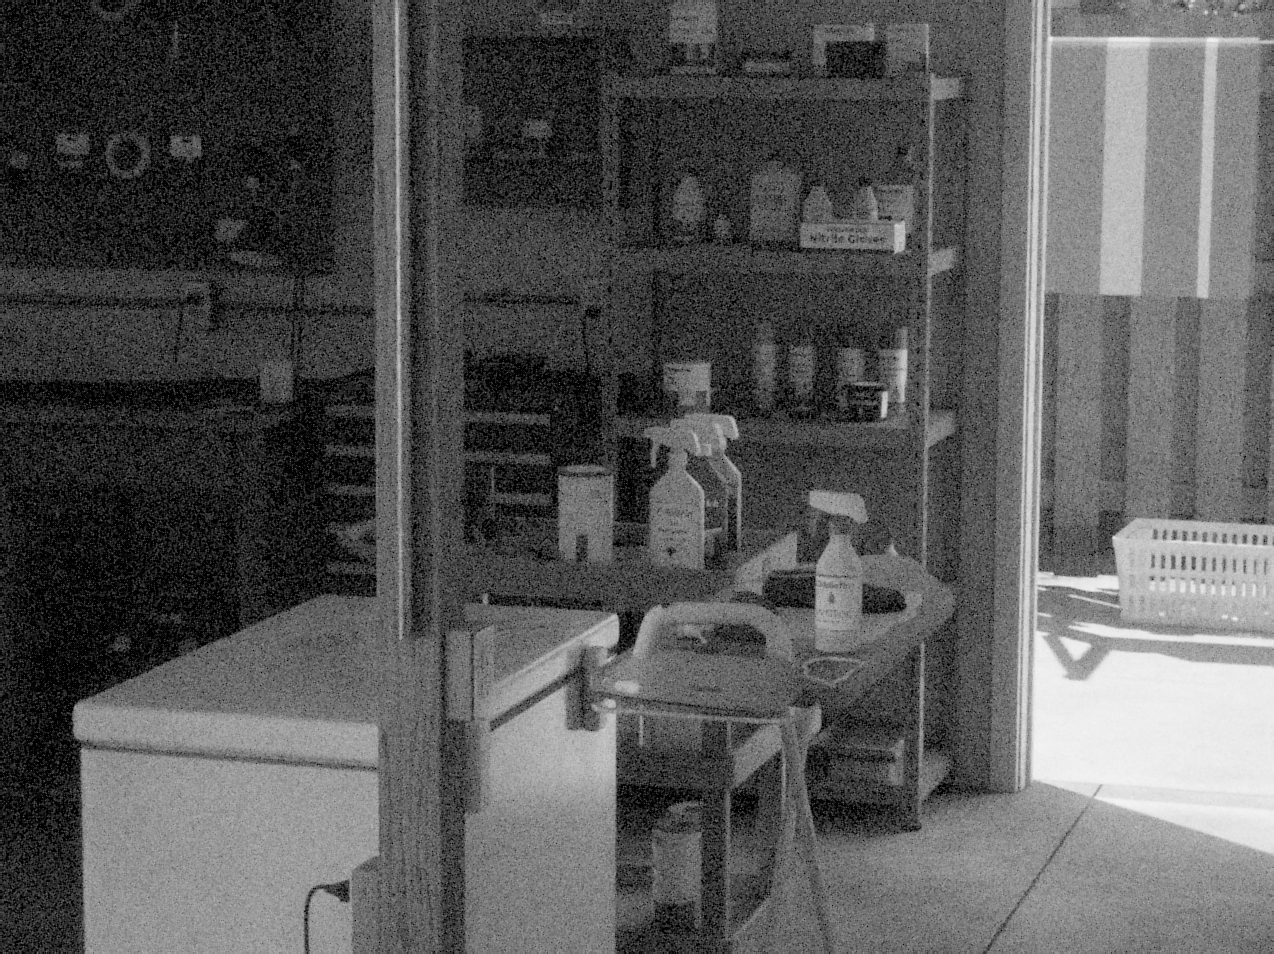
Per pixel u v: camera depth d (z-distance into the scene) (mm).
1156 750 7962
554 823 4901
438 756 4195
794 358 7373
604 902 5167
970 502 7472
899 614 4998
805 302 7523
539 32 7423
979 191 7366
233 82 7845
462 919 4300
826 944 5096
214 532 8053
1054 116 9526
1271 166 9864
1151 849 7022
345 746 4365
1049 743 8033
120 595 8064
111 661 7624
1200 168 9423
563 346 7714
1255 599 9468
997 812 7340
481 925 4602
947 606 5095
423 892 4228
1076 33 9926
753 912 5763
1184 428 10052
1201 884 6742
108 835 4491
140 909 4492
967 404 7442
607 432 7254
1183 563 10111
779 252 7084
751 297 7560
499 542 5812
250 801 4418
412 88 4079
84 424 7358
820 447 7560
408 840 4224
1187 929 6411
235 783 4421
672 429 5578
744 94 7055
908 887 6709
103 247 8008
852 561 4683
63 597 8203
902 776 7255
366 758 4359
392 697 4203
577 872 5023
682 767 5564
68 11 7874
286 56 7795
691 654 4407
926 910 6538
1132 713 8380
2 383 7671
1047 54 7348
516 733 4710
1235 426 9947
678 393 7275
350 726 4362
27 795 7408
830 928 5074
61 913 6489
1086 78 9483
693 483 5579
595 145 7600
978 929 6405
